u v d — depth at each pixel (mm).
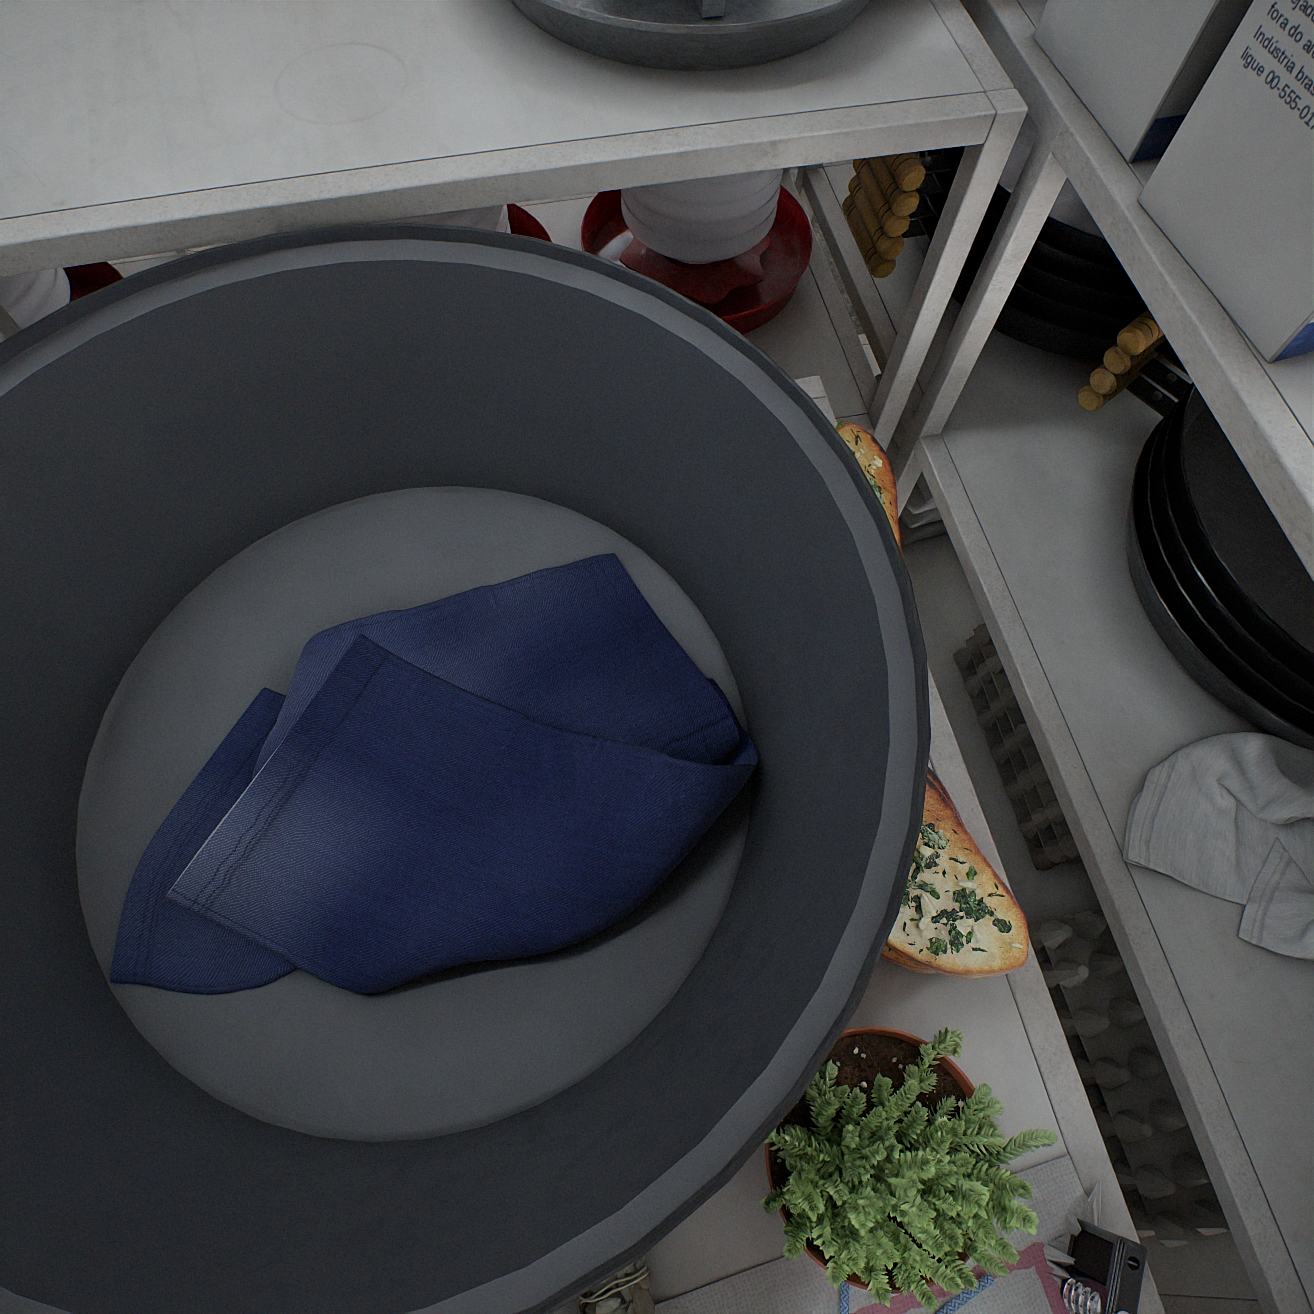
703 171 589
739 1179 496
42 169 558
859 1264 378
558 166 564
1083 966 865
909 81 606
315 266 525
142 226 539
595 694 591
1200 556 713
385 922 520
